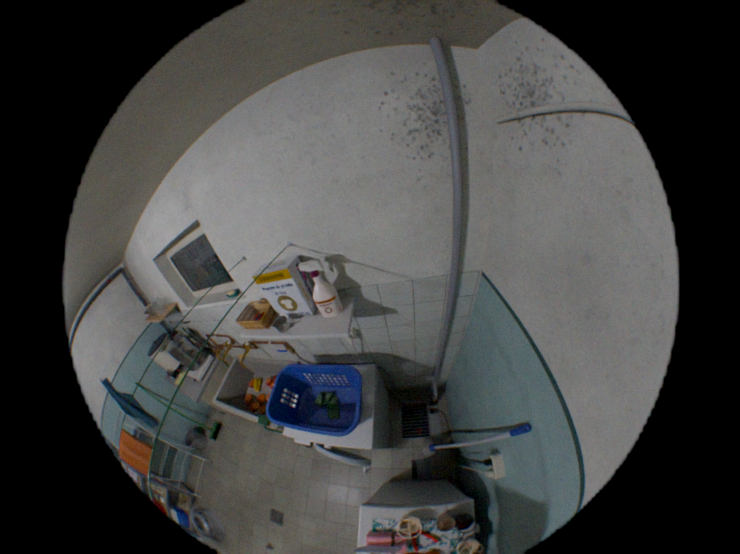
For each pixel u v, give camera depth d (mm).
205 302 929
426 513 339
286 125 356
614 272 109
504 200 400
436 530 246
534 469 190
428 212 520
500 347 527
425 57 215
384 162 433
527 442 274
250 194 488
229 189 468
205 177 423
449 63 216
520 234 367
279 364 1237
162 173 333
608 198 92
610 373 95
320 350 1090
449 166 422
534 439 250
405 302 768
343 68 253
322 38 140
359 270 678
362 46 195
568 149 134
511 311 455
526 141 230
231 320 975
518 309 418
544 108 124
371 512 383
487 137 345
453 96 263
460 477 752
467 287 698
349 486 901
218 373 1213
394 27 123
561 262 239
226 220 545
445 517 294
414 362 1140
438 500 415
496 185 416
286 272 560
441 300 752
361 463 761
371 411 840
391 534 260
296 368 927
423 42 174
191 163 375
